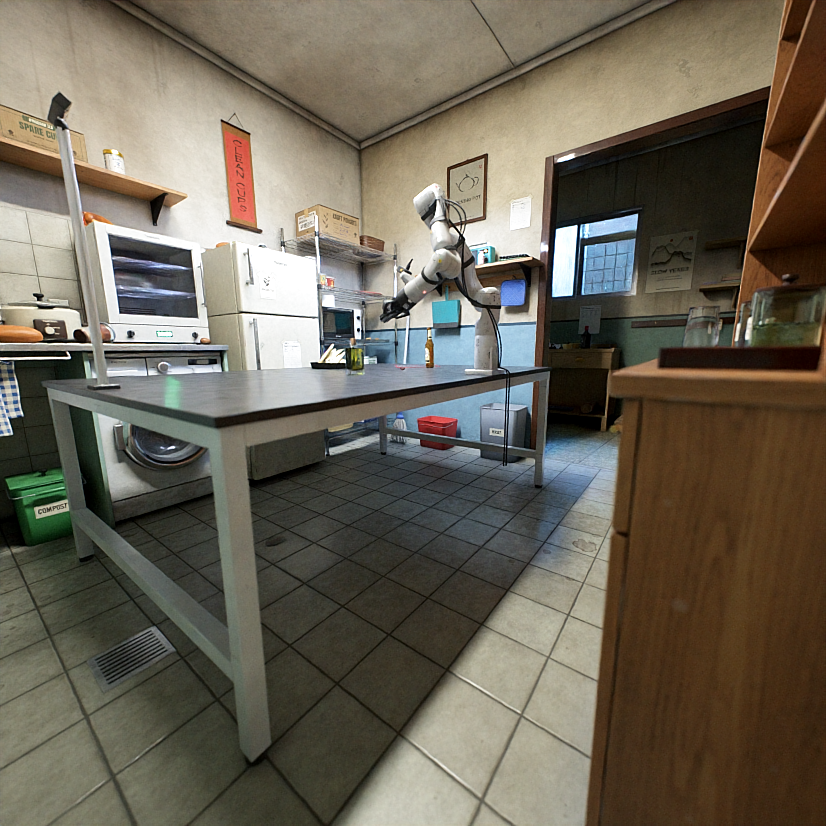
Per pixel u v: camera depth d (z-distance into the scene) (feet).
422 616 3.780
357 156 11.168
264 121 8.806
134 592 4.202
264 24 7.073
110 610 3.917
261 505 6.511
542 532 5.482
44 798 2.290
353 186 11.160
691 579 1.367
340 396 2.761
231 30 7.203
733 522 1.269
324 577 4.439
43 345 4.844
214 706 2.852
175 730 2.678
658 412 1.353
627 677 1.558
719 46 6.285
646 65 6.888
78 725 2.725
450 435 10.002
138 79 6.866
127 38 6.690
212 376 5.000
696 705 1.419
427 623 3.683
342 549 5.055
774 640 1.250
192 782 2.358
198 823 2.156
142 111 6.956
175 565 4.719
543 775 2.378
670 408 1.329
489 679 3.059
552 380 14.179
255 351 7.061
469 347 9.929
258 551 5.025
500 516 6.012
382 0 6.603
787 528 1.189
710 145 10.607
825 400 1.072
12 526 5.826
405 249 10.730
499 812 2.192
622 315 12.500
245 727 2.380
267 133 8.892
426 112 9.599
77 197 3.154
